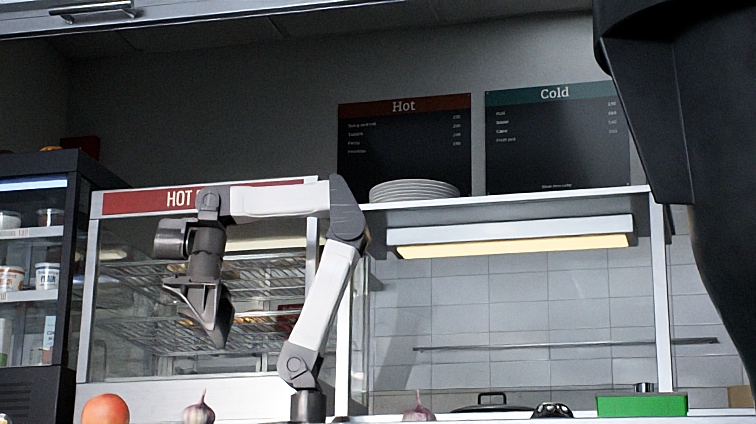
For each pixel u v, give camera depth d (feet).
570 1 16.123
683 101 3.536
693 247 3.525
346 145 16.606
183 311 8.020
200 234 8.010
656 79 3.561
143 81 17.599
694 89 3.490
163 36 17.200
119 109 17.572
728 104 3.394
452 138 16.280
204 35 17.149
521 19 16.502
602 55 3.734
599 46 3.632
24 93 16.714
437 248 9.272
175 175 17.101
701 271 3.505
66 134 17.665
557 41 16.304
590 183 15.693
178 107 17.363
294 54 17.155
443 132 16.331
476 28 16.620
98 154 17.411
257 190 8.045
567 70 16.168
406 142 16.416
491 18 16.559
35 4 9.770
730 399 9.245
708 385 14.736
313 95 16.927
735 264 3.342
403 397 15.539
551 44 16.312
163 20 9.405
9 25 9.687
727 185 3.365
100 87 17.735
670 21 3.608
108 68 17.785
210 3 9.328
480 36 16.576
